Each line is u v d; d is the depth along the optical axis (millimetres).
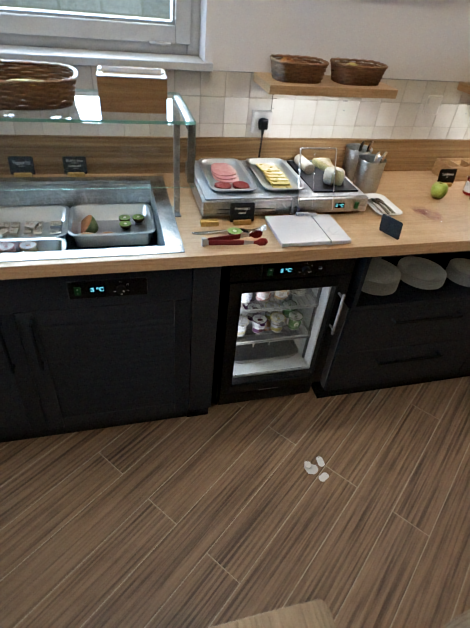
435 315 1905
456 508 1769
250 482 1779
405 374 2136
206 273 1467
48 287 1355
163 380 1755
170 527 1611
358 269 1668
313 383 2181
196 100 1748
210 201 1547
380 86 1725
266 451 1900
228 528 1627
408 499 1782
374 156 1897
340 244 1532
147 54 1683
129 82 1112
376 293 1787
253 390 2021
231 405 2080
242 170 1742
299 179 1579
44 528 1568
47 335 1481
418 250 1608
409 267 1944
